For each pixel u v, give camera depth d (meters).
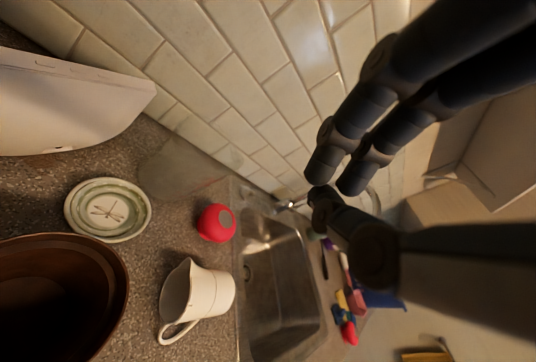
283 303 0.734
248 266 0.690
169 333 0.245
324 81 0.380
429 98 0.066
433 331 1.324
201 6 0.255
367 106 0.070
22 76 0.138
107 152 0.280
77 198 0.214
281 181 0.672
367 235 0.056
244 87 0.361
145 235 0.276
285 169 0.614
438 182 0.968
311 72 0.360
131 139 0.325
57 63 0.157
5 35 0.226
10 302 0.150
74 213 0.207
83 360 0.126
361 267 0.055
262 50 0.313
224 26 0.277
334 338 0.669
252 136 0.470
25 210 0.183
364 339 1.515
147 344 0.220
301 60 0.338
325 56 0.339
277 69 0.344
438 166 0.811
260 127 0.450
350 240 0.063
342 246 0.069
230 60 0.317
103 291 0.166
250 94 0.375
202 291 0.242
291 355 0.429
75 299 0.176
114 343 0.196
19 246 0.131
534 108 0.415
